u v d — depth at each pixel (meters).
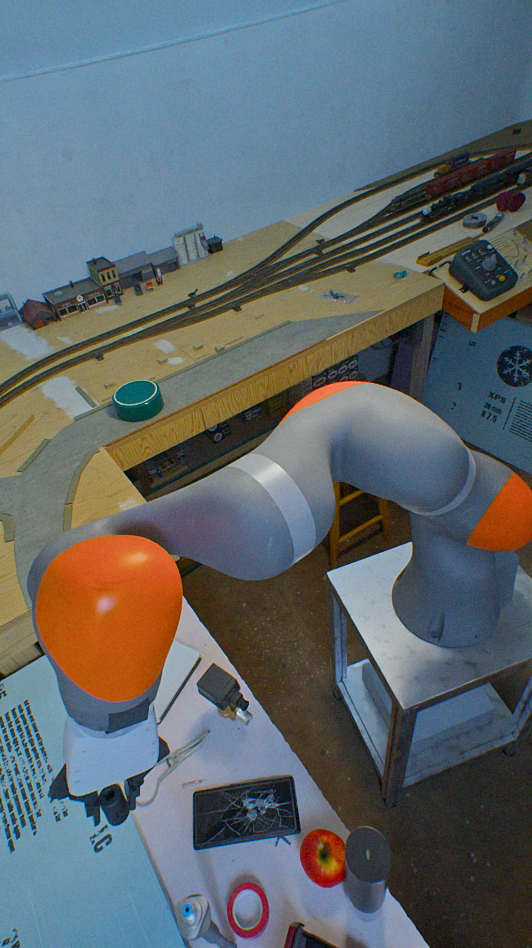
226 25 1.751
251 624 2.098
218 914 0.776
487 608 1.183
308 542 0.583
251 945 0.750
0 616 0.972
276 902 0.777
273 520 0.547
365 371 3.044
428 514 0.864
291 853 0.813
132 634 0.461
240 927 0.748
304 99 1.991
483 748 1.575
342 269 1.803
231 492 0.552
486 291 1.649
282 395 2.071
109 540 0.492
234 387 1.408
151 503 0.587
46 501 1.169
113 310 1.795
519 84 2.540
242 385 1.420
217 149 1.905
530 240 1.965
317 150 2.125
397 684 1.169
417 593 1.197
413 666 1.193
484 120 2.532
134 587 0.454
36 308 1.742
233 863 0.813
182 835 0.846
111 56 1.604
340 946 0.739
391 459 0.633
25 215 1.683
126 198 1.819
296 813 0.839
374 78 2.108
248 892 0.780
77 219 1.769
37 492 1.193
